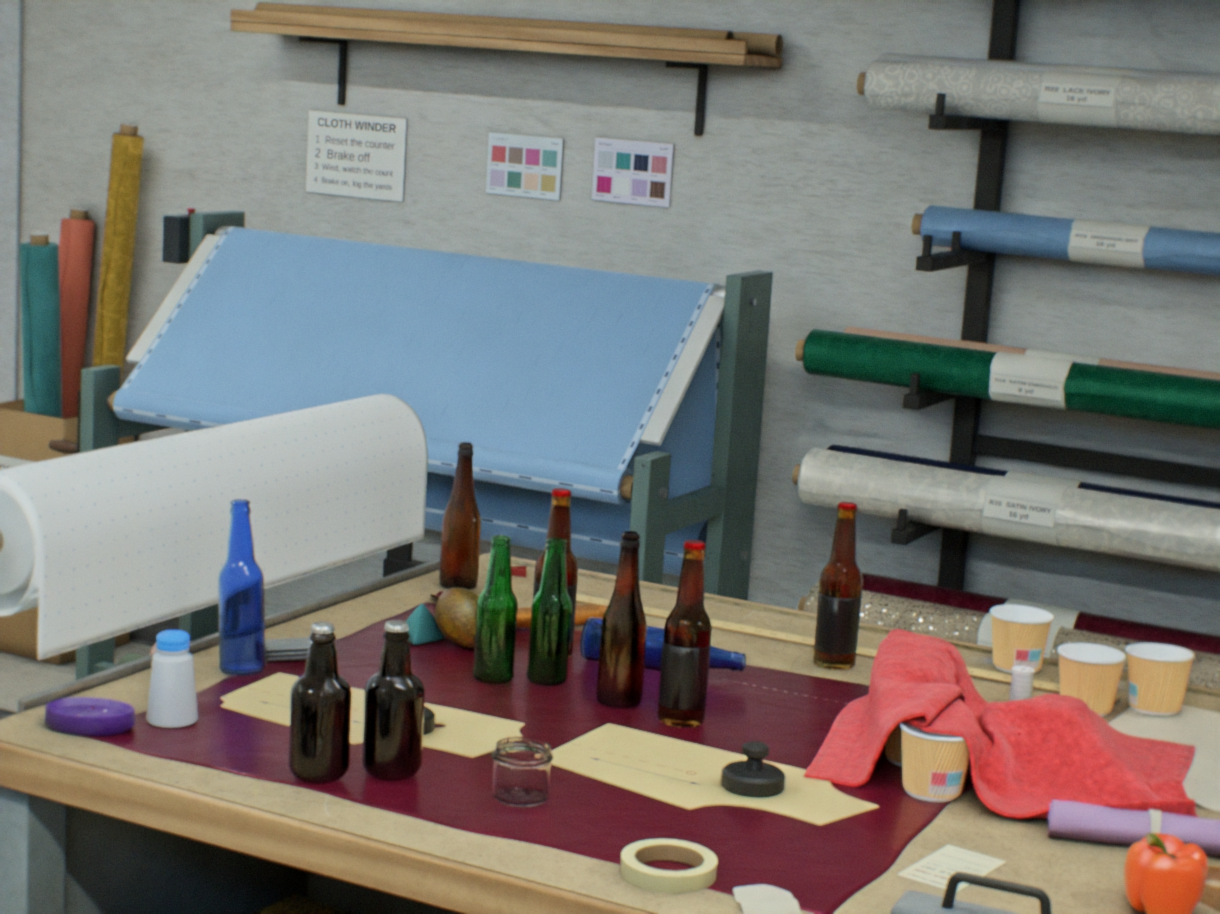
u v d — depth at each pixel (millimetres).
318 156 5617
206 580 2980
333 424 3265
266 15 5372
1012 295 4818
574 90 5252
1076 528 4446
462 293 5101
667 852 2289
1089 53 4666
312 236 5396
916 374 4504
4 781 2520
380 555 5705
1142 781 2556
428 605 3251
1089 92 4318
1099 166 4689
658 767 2583
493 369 4916
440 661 2966
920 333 4930
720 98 5078
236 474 3022
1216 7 4531
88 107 5950
